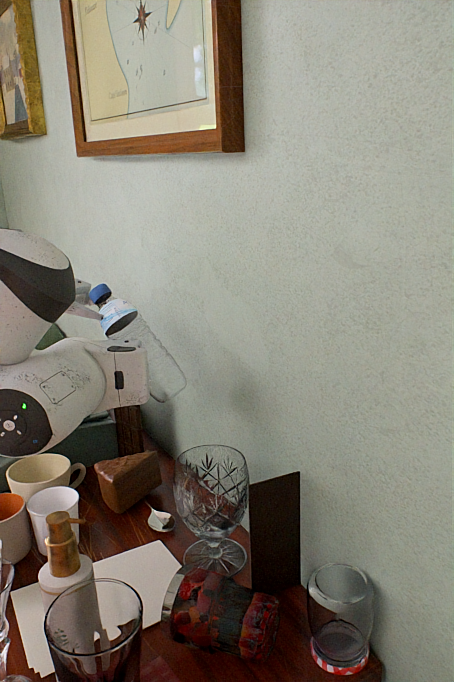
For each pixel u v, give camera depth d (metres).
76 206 1.399
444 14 0.449
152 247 1.037
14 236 0.543
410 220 0.515
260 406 0.806
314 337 0.669
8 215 2.194
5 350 0.556
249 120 0.703
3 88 1.794
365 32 0.520
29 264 0.530
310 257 0.649
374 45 0.514
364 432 0.623
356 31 0.529
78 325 1.589
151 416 1.207
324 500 0.712
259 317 0.766
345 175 0.576
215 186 0.803
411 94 0.489
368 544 0.652
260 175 0.704
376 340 0.581
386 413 0.588
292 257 0.678
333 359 0.646
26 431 0.531
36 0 1.375
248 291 0.778
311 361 0.683
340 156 0.577
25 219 1.940
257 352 0.787
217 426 0.939
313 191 0.623
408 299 0.534
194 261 0.902
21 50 1.441
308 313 0.671
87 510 0.964
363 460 0.633
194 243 0.890
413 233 0.515
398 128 0.508
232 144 0.713
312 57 0.586
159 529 0.904
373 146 0.537
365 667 0.656
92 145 1.136
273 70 0.645
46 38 1.361
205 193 0.831
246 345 0.809
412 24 0.476
